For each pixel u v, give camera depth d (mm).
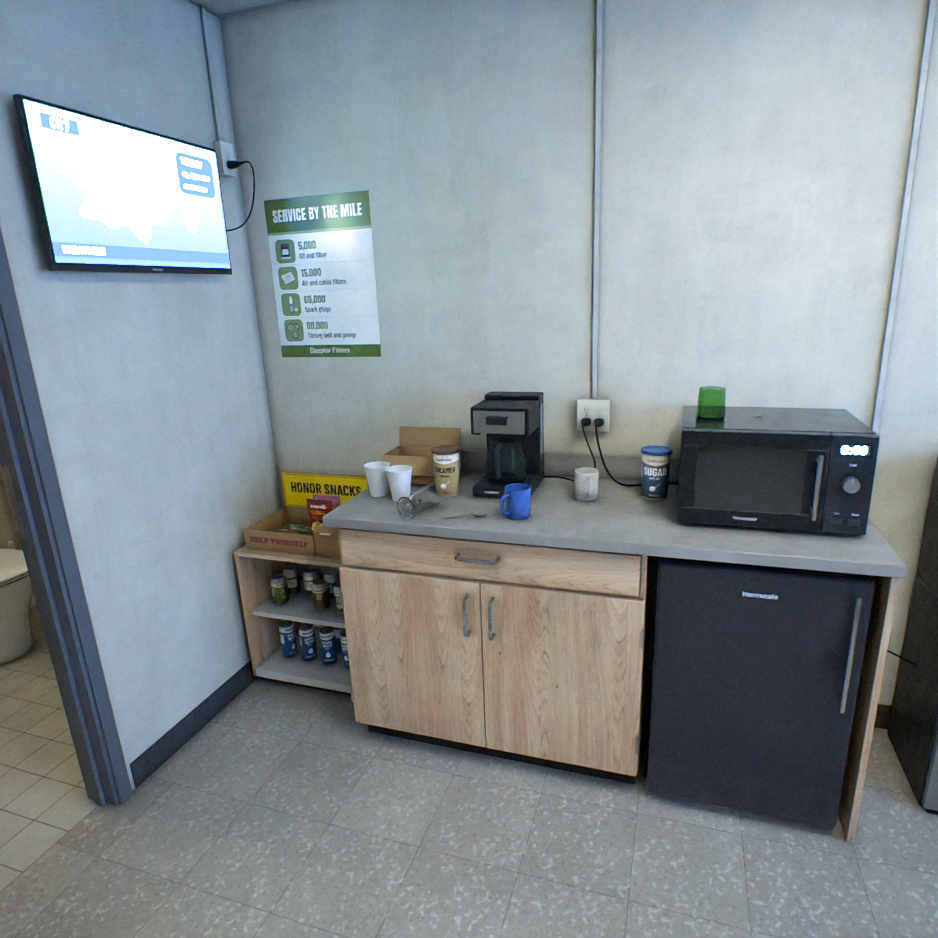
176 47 2096
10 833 1928
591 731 1953
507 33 2001
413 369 2427
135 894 1714
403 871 1760
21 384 1652
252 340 2558
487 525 1877
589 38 1934
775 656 1703
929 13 1658
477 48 2041
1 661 2857
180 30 2107
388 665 2132
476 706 2064
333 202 2339
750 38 1807
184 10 2118
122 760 2027
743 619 1703
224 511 2452
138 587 2071
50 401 1744
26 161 1590
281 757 2220
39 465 1711
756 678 1738
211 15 2238
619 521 1870
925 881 1664
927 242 1811
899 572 1518
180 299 2179
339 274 2412
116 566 1984
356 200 2309
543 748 2028
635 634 1815
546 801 1986
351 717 2421
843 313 1928
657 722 1872
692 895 1656
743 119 1868
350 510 2055
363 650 2148
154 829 1929
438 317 2338
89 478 1875
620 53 1920
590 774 2083
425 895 1686
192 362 2249
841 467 1634
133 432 2020
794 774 1782
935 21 1669
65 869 1797
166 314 2123
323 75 2220
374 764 2172
